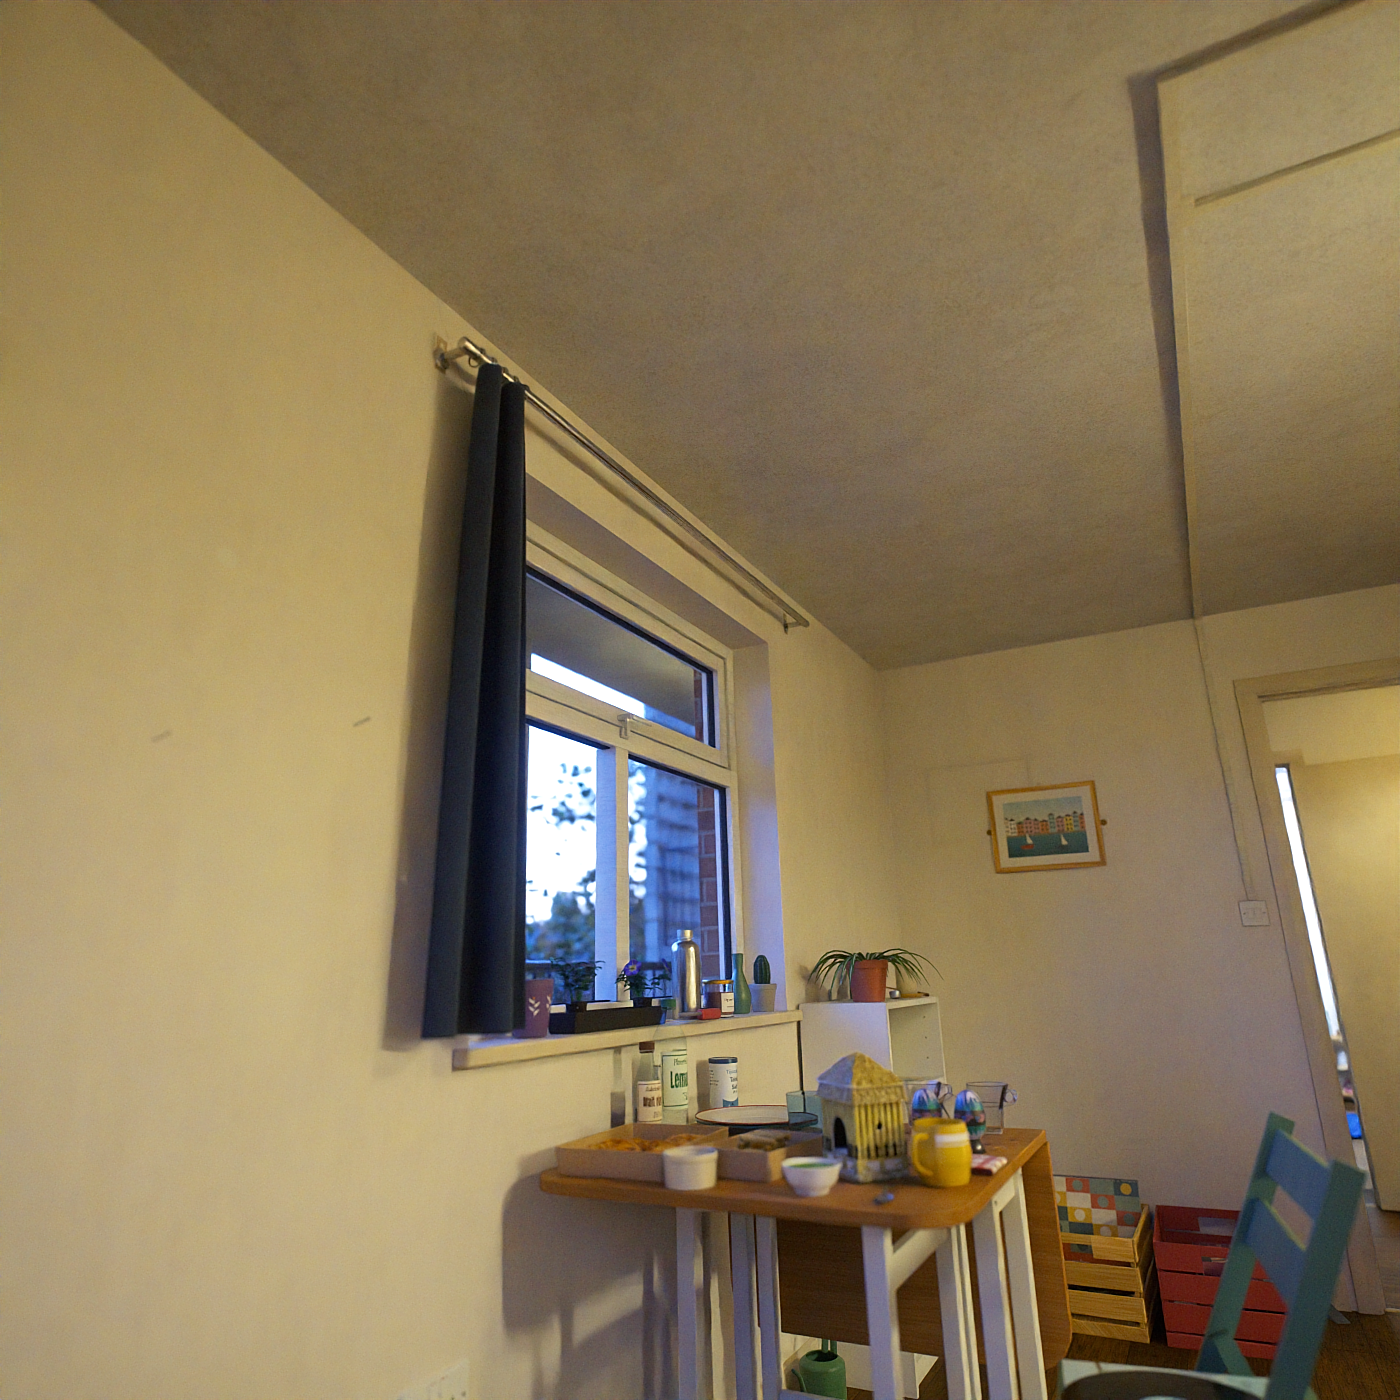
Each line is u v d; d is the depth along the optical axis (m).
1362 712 4.657
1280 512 2.834
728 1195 1.443
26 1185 0.997
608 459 2.191
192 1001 1.188
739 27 1.340
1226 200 1.646
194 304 1.353
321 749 1.429
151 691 1.205
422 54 1.367
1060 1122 3.484
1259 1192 1.500
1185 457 2.480
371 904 1.467
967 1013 3.726
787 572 3.170
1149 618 3.678
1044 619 3.660
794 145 1.533
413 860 1.560
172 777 1.212
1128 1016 3.464
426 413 1.768
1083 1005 3.541
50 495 1.131
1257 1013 3.283
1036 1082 3.553
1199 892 3.453
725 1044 2.419
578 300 1.872
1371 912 4.382
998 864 3.791
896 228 1.711
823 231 1.713
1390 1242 3.680
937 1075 3.154
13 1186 0.986
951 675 4.087
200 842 1.232
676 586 2.649
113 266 1.251
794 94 1.444
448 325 1.870
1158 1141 3.328
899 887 3.971
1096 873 3.630
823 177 1.597
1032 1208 1.928
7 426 1.100
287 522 1.440
